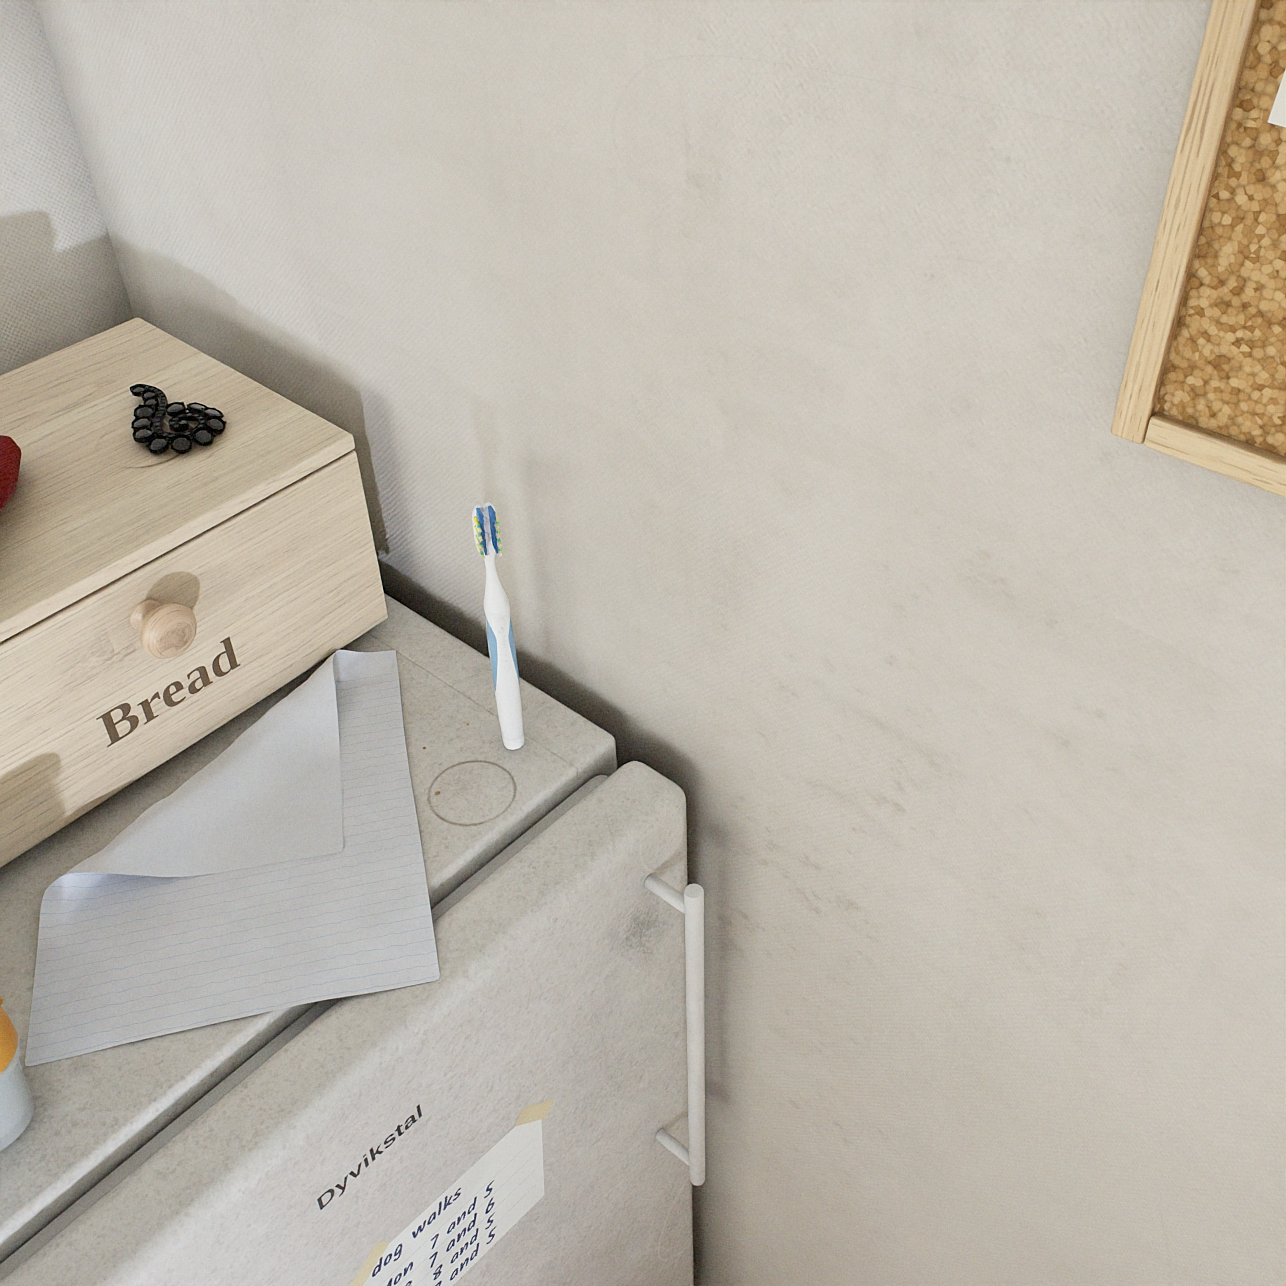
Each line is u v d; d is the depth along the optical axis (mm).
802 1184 1146
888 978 911
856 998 949
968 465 651
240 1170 727
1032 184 559
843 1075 1013
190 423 928
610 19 661
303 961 810
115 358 992
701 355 733
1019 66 539
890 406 664
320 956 812
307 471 898
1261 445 540
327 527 932
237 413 936
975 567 680
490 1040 849
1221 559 588
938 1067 925
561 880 854
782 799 889
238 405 943
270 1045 791
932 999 890
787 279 667
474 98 751
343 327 953
